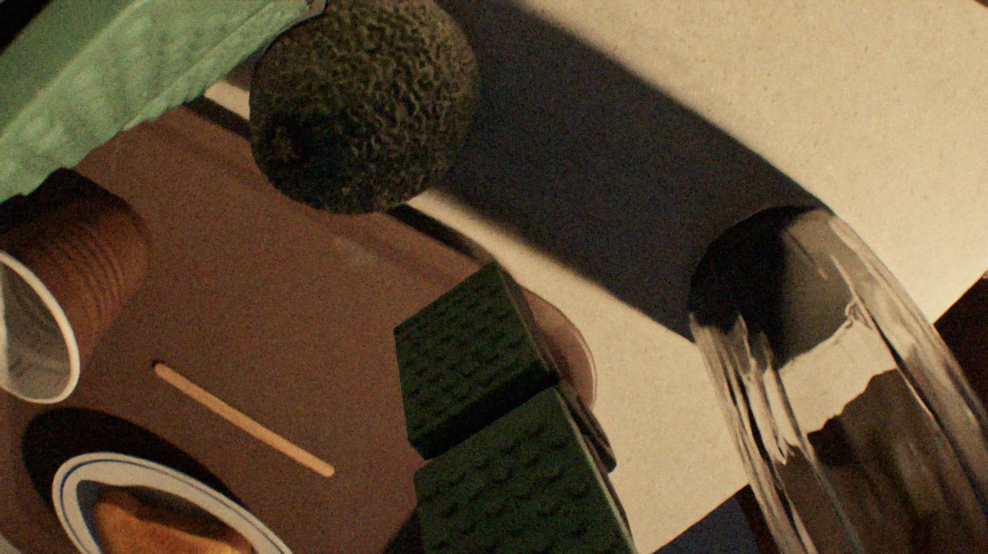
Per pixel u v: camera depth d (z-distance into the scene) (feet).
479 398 0.294
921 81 0.651
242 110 0.744
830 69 0.660
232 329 0.900
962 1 0.596
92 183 0.797
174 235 0.828
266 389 0.952
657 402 0.915
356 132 0.443
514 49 0.687
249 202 0.794
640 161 0.739
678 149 0.727
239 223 0.810
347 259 0.824
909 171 0.707
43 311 0.760
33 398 0.669
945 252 0.755
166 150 0.765
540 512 0.220
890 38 0.632
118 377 0.979
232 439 1.020
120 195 0.803
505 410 0.303
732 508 4.432
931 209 0.728
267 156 0.447
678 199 0.758
